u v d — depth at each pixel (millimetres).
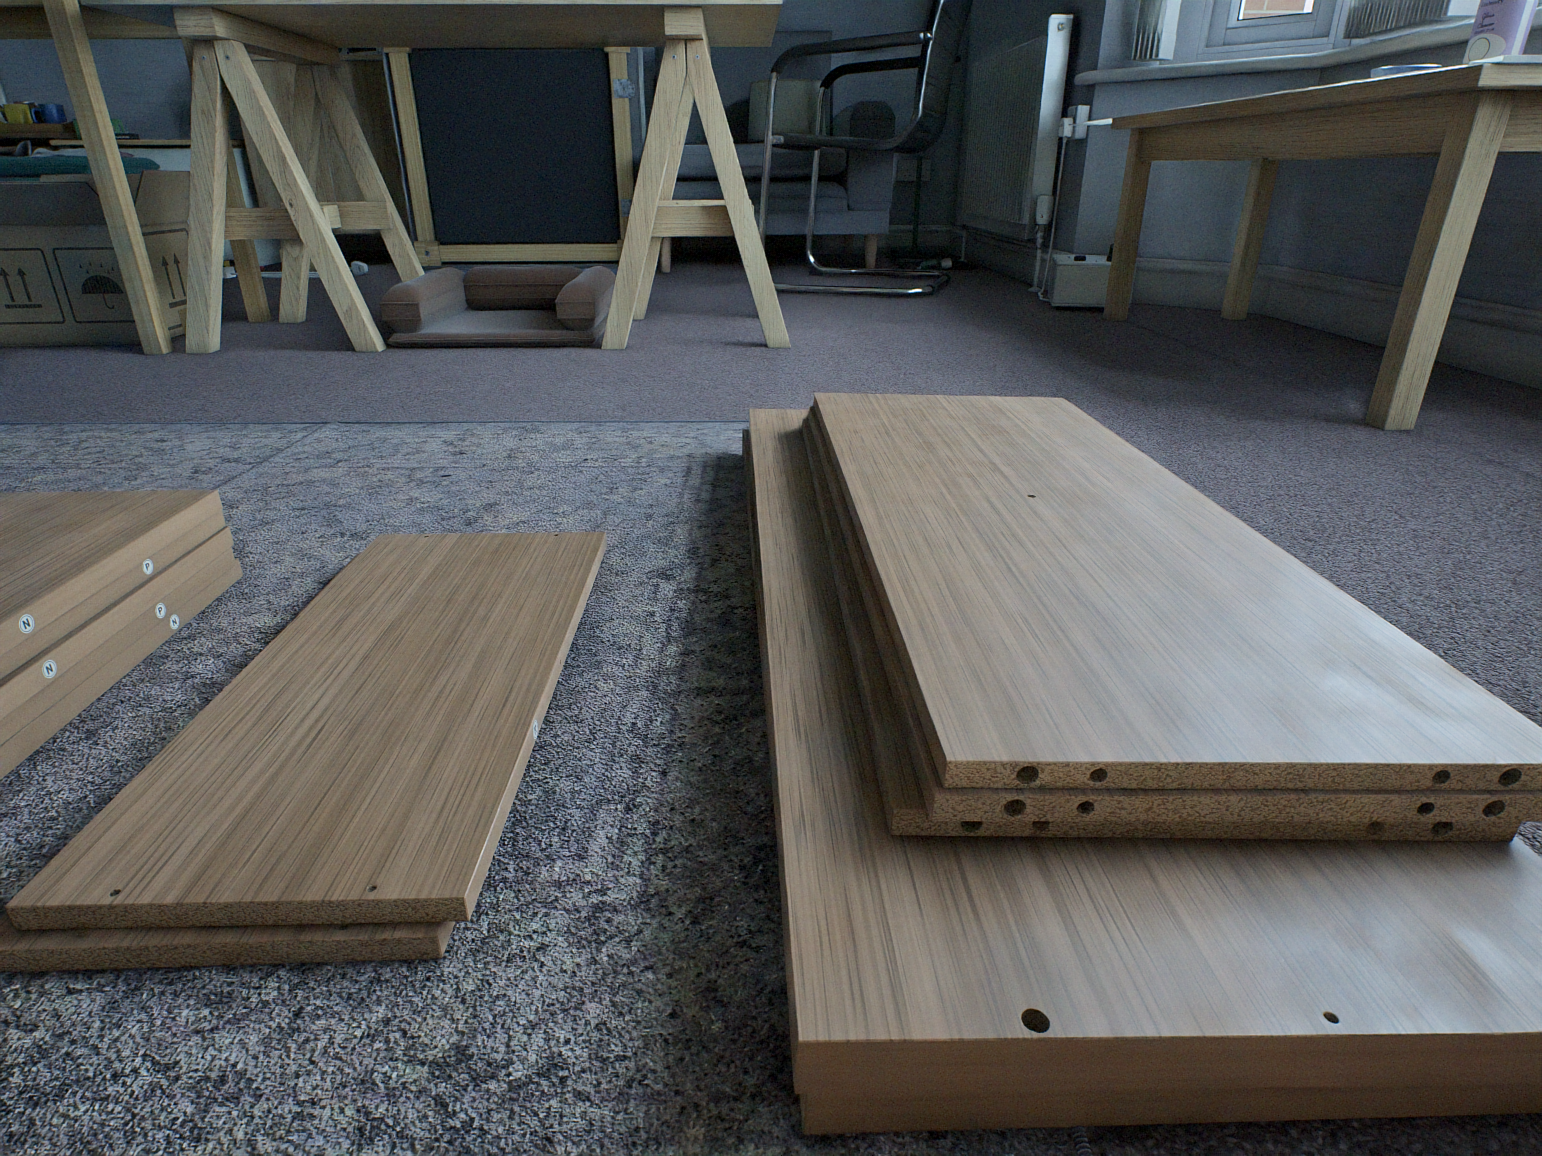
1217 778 396
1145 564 595
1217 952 353
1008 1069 321
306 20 1740
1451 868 400
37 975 412
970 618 514
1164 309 2418
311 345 1969
